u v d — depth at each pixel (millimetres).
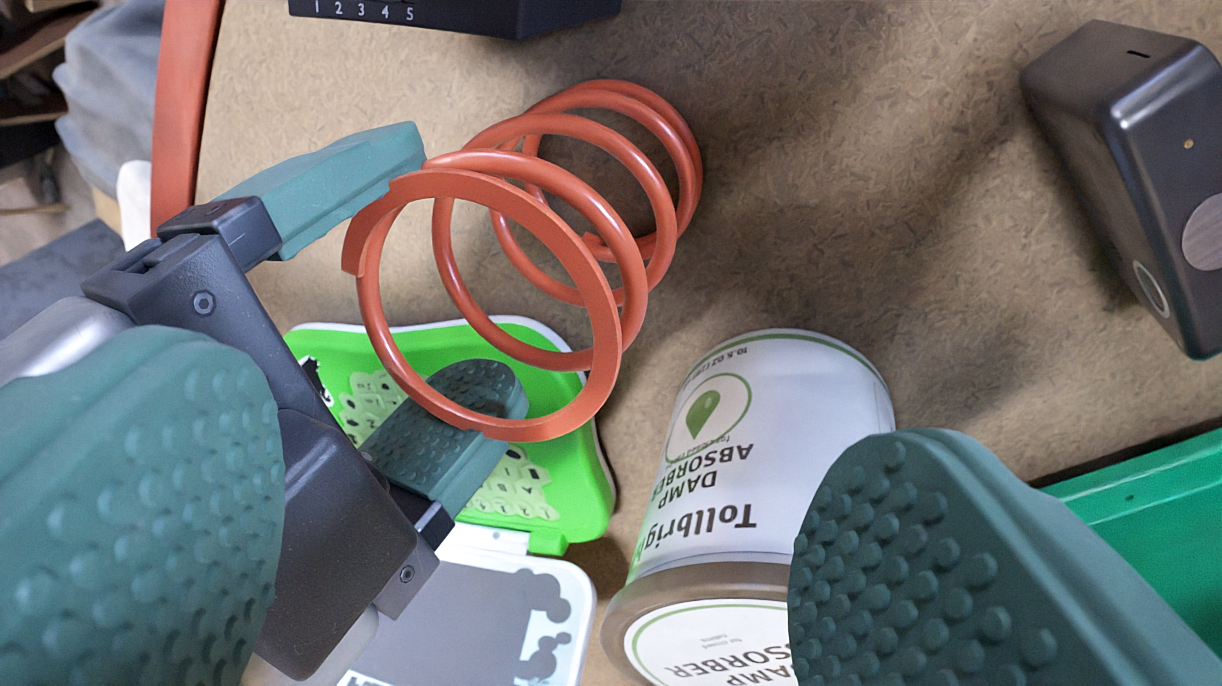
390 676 309
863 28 173
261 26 224
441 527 142
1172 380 209
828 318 244
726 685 192
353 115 243
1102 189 141
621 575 407
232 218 87
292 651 78
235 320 86
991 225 200
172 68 246
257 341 90
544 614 316
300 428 87
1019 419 246
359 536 89
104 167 724
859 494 61
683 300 258
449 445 153
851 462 64
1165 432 224
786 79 192
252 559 54
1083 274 198
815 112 196
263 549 57
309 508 80
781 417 205
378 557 93
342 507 86
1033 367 228
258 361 90
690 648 179
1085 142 131
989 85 171
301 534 79
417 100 231
